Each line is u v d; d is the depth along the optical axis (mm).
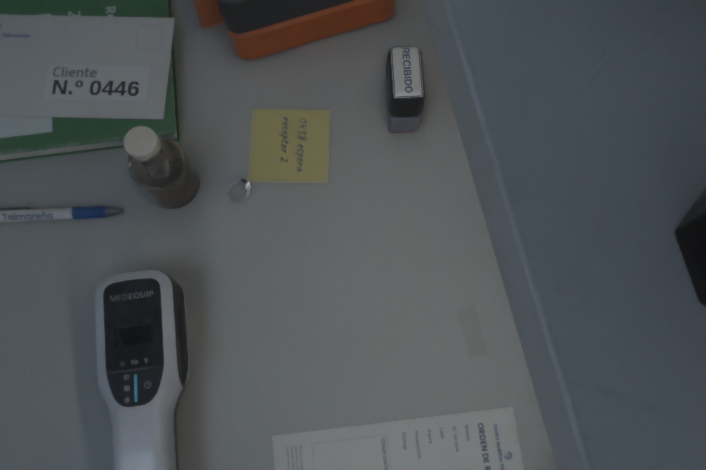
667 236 145
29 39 636
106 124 613
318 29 631
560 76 156
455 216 607
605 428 134
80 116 614
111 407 506
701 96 154
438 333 578
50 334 578
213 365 571
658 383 137
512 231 147
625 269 143
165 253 598
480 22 160
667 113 153
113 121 614
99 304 530
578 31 159
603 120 153
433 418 558
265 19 588
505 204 148
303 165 617
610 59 157
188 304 585
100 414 560
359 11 626
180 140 628
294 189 614
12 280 591
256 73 647
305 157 620
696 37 159
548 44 158
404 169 619
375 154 623
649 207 147
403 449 551
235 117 634
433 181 616
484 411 559
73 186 615
